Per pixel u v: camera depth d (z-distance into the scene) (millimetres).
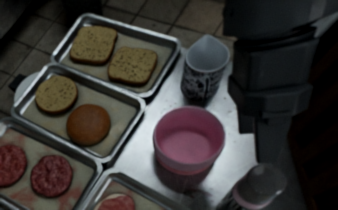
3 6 1767
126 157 602
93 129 610
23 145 654
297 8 278
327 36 767
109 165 602
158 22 1870
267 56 298
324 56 468
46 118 672
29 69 1909
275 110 304
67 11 1763
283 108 302
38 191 587
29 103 699
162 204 545
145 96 627
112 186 578
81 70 711
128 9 1961
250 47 313
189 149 574
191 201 544
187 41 1770
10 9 1817
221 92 623
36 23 2065
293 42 300
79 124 619
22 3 1875
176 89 646
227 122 594
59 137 625
